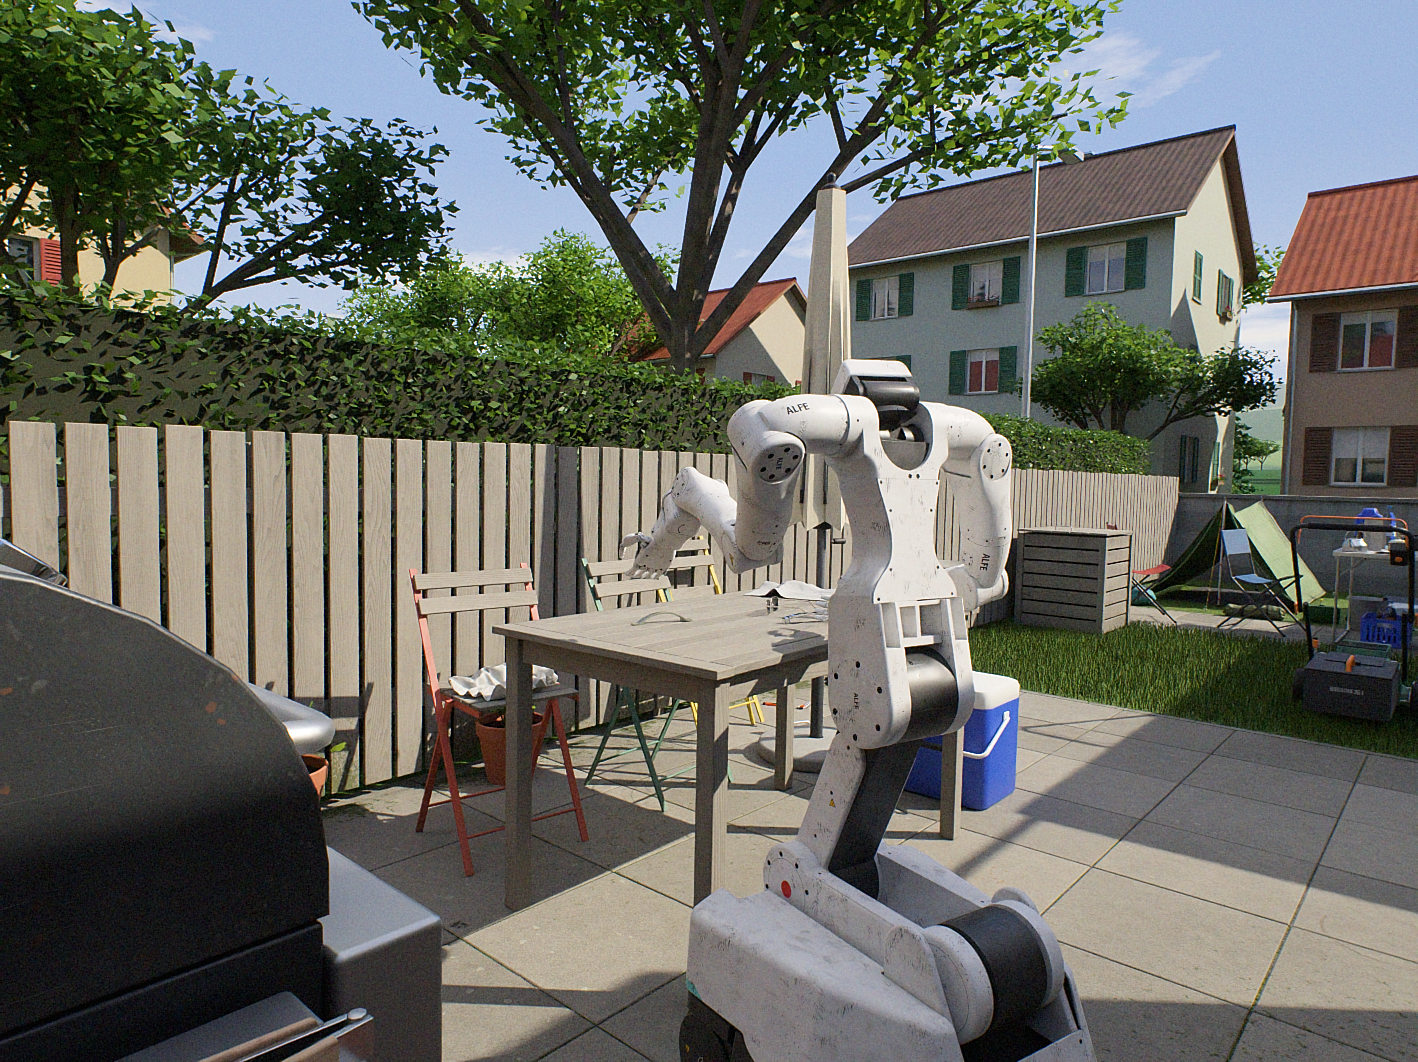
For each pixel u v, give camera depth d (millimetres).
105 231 9685
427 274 44453
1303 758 3713
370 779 3044
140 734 419
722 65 10410
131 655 414
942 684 1436
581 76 15476
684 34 12235
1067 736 3968
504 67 10845
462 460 3246
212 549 2625
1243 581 10429
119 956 417
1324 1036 1834
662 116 14308
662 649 1998
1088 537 6580
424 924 530
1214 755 3731
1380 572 9571
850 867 1594
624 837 2765
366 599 2997
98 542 2407
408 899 558
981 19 11969
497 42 10464
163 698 425
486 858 2594
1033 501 7354
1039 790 3262
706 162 11821
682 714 4205
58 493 2350
